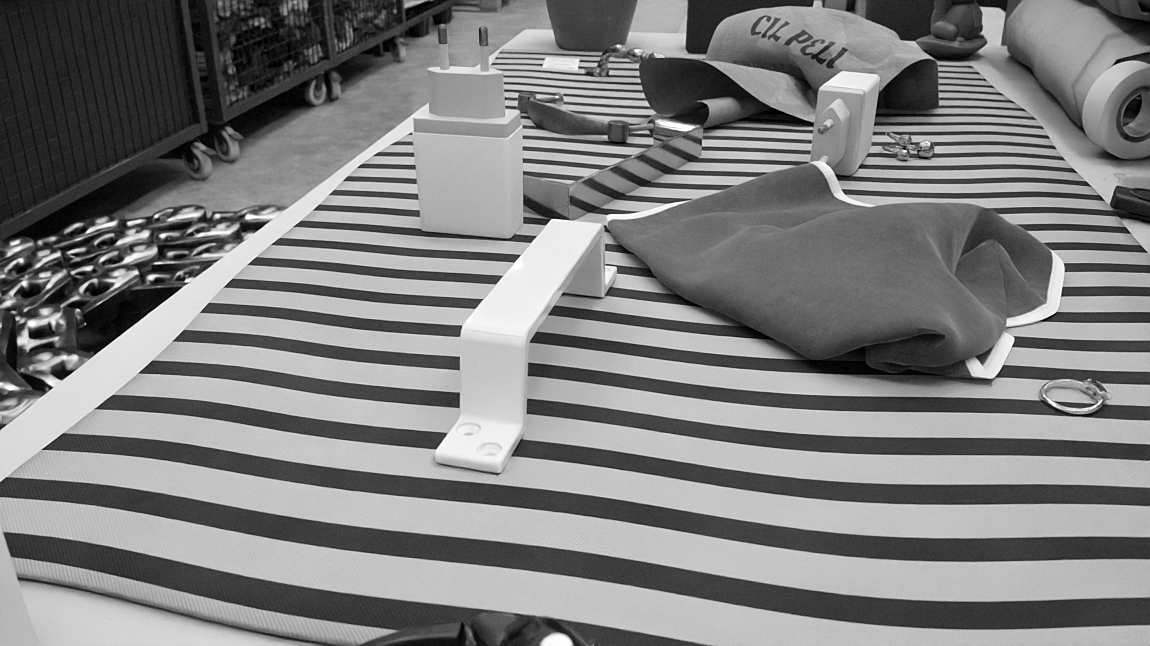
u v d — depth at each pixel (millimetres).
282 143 3889
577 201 462
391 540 249
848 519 256
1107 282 393
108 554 244
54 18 2647
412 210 476
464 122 422
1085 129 569
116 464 280
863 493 267
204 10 3381
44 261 2196
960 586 232
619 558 242
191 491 268
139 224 2487
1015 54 804
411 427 299
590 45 851
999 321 345
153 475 275
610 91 711
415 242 439
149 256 2220
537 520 256
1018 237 398
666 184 513
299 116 4279
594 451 286
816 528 253
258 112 4348
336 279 400
